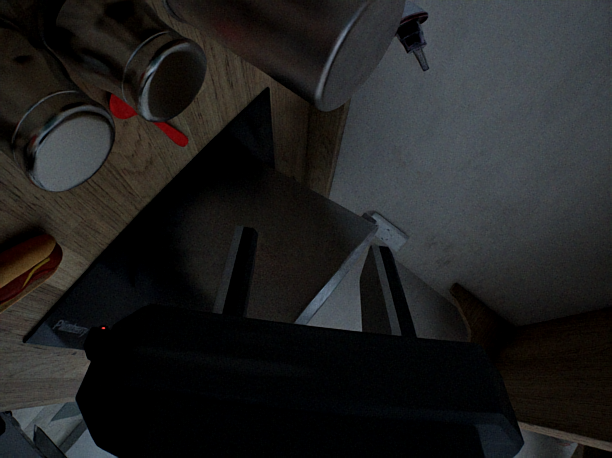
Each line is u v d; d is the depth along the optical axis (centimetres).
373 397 9.5
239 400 9.2
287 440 8.7
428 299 95.9
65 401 60.8
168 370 9.3
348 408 9.3
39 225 32.9
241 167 52.4
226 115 47.3
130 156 37.6
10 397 45.8
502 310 80.1
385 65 50.5
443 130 52.6
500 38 36.5
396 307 13.8
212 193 48.6
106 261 45.1
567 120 38.1
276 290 42.9
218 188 49.0
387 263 16.0
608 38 29.7
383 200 79.7
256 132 55.9
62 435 345.6
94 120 18.4
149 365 9.3
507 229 59.1
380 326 14.0
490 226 61.6
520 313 75.7
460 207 63.5
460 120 49.0
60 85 17.9
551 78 35.9
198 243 46.4
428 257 85.4
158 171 43.3
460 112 48.0
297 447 8.6
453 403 9.6
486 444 10.1
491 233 62.8
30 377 47.0
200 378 9.3
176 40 20.1
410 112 54.4
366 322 16.0
